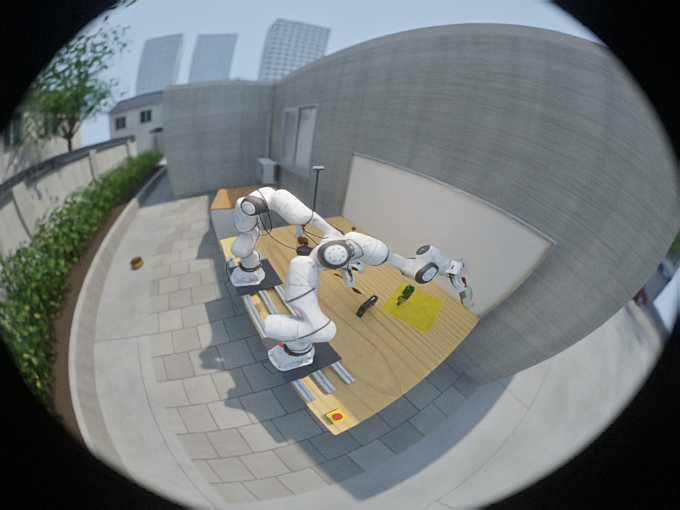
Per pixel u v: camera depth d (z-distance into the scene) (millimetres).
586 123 291
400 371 794
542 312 773
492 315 1128
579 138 382
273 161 4146
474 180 1086
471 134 972
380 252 690
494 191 989
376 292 1294
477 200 983
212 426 684
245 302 1084
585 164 416
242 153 4292
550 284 738
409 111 1284
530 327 840
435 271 728
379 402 634
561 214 639
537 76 369
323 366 769
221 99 3071
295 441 733
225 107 3264
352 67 1518
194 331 1465
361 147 1907
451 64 772
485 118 835
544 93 412
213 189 4488
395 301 1235
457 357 1426
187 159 3616
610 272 355
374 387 712
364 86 1530
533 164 708
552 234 711
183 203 3724
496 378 1013
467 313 1157
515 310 961
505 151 830
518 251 846
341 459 594
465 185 1156
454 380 1264
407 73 1097
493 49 450
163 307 1582
